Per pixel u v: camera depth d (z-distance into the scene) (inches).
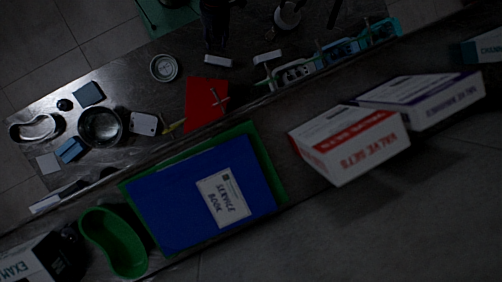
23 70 62.18
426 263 12.40
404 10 71.76
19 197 68.94
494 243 11.57
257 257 18.68
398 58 21.13
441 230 13.73
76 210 20.36
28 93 63.56
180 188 19.73
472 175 16.34
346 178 14.53
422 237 13.91
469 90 14.38
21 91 63.20
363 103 19.21
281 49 37.58
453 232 13.25
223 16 26.74
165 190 19.61
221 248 21.76
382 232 15.60
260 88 38.43
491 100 23.25
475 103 23.07
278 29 36.30
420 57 21.36
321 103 21.11
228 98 23.33
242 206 20.71
